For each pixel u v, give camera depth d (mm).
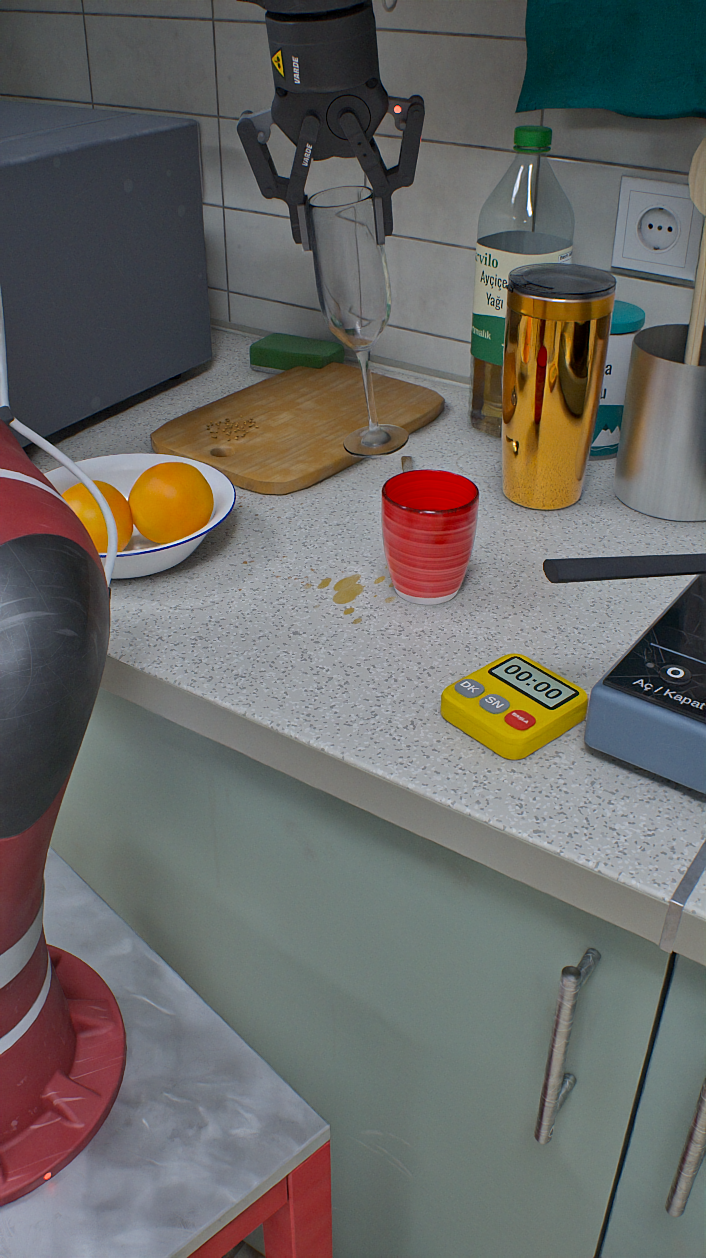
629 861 624
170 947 1000
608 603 852
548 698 720
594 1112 763
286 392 1170
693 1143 652
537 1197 852
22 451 684
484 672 745
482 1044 800
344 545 926
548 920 700
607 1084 741
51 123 1097
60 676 538
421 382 1238
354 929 824
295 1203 703
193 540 874
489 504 990
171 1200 648
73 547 573
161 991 776
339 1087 945
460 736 717
